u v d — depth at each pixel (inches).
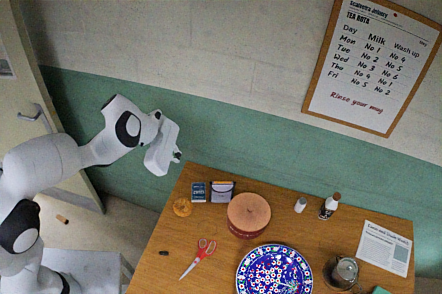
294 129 39.78
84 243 68.30
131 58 38.59
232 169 51.27
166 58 36.97
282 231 44.40
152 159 32.88
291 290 37.38
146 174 62.51
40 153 18.00
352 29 26.00
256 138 43.50
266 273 39.14
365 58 27.89
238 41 32.07
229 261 40.65
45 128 47.71
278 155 44.86
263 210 42.62
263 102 37.91
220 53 34.08
